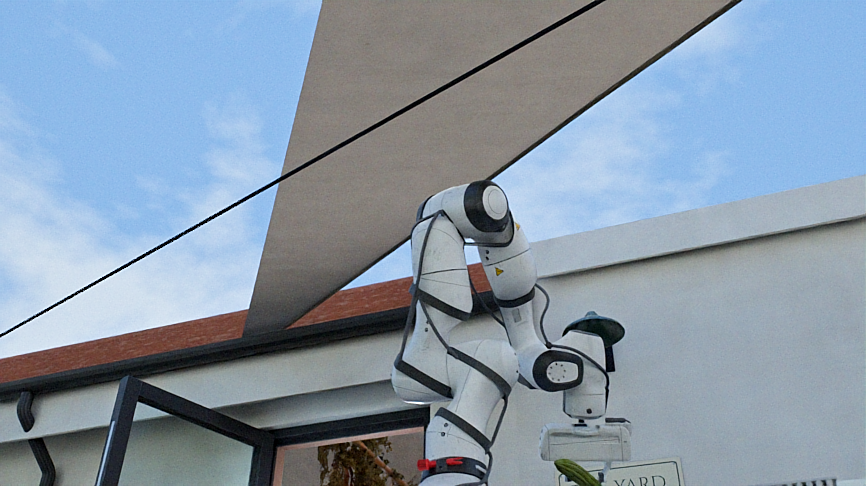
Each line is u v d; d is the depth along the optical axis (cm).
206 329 683.3
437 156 279.7
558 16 227.9
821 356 331.5
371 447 690.1
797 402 325.2
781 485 115.3
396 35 226.5
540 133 271.1
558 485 340.9
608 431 183.8
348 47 228.3
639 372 355.6
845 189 358.5
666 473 327.9
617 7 226.8
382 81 242.8
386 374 368.7
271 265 338.3
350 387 405.1
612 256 382.4
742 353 343.8
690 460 327.9
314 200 296.7
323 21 218.3
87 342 1010.5
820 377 327.2
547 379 178.3
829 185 362.2
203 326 837.2
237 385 396.0
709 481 321.0
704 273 369.9
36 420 431.6
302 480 993.4
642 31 234.5
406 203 303.7
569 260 389.7
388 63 236.2
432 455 152.9
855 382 321.4
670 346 356.9
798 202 363.2
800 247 360.1
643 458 335.0
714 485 319.6
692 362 349.5
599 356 182.5
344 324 378.1
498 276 178.0
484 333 361.9
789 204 364.2
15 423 436.0
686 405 340.4
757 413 328.4
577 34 234.6
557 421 356.9
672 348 356.1
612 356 363.2
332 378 378.2
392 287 846.6
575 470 179.4
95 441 445.6
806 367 331.3
